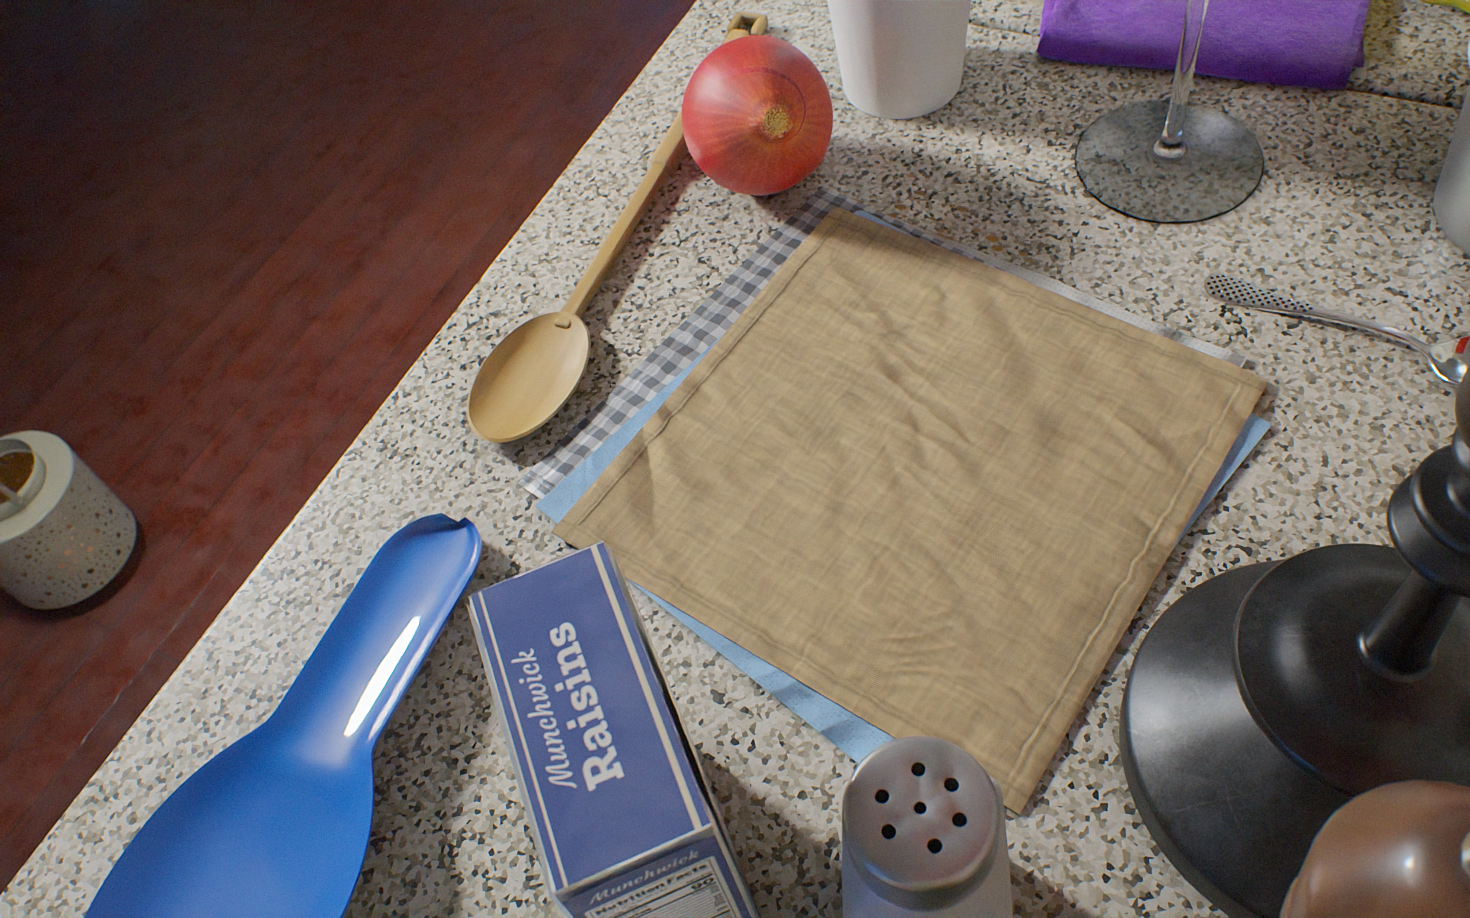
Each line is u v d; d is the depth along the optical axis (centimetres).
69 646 159.7
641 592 46.1
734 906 31.2
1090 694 41.5
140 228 208.5
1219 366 48.3
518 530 48.5
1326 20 59.0
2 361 193.5
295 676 45.9
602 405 51.6
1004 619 43.0
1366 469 45.2
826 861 39.3
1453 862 20.7
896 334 51.3
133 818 43.3
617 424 50.8
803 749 41.6
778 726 42.2
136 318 195.3
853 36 56.8
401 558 47.7
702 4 67.9
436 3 237.3
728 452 48.9
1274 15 59.7
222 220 207.0
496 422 51.3
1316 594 34.8
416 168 208.4
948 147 58.4
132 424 181.7
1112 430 47.0
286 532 50.0
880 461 47.6
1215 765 36.7
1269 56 58.0
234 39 239.1
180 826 42.1
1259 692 33.9
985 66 61.6
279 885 40.4
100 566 159.4
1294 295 50.4
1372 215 52.4
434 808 42.1
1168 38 59.8
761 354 51.7
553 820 27.6
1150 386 48.1
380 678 44.3
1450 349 47.6
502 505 49.3
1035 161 57.1
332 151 214.2
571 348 53.3
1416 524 28.1
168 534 168.6
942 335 50.9
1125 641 42.4
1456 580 27.4
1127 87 59.3
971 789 30.3
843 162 58.7
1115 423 47.2
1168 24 60.4
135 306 197.0
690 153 60.6
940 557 44.7
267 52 234.9
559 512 48.4
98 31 247.2
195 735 45.0
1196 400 47.4
